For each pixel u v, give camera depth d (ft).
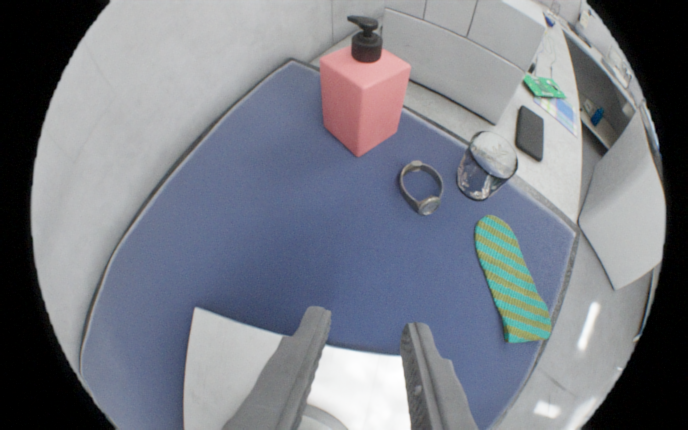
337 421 0.742
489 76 1.289
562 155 1.533
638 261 2.438
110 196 0.942
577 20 2.950
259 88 1.456
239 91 1.427
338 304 1.010
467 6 0.985
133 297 0.974
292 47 1.555
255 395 0.194
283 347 0.288
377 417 0.777
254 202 1.172
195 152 1.270
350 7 1.714
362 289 1.032
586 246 3.942
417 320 0.981
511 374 0.865
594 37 3.041
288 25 1.379
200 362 0.833
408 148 1.287
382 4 2.015
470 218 1.146
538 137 1.512
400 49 1.506
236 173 1.231
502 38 1.024
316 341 0.318
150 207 1.157
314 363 0.280
